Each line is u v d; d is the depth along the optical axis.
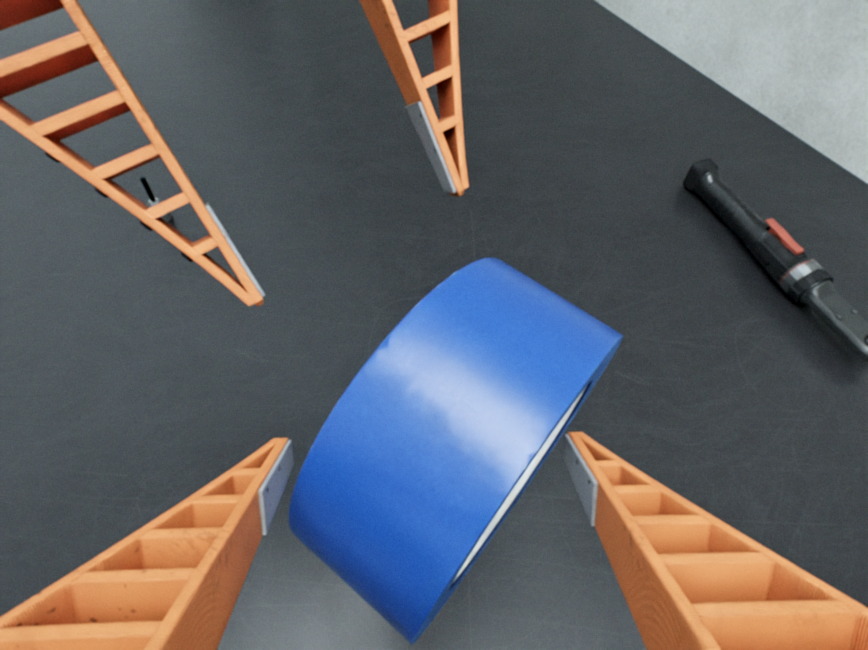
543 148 0.654
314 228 0.556
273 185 0.590
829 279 0.509
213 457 0.413
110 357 0.457
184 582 0.097
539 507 0.405
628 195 0.613
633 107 0.714
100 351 0.460
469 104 0.698
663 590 0.094
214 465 0.409
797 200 0.624
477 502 0.131
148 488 0.397
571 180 0.623
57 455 0.407
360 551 0.145
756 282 0.547
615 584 0.377
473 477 0.132
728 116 0.713
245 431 0.426
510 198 0.599
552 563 0.383
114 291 0.497
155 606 0.098
